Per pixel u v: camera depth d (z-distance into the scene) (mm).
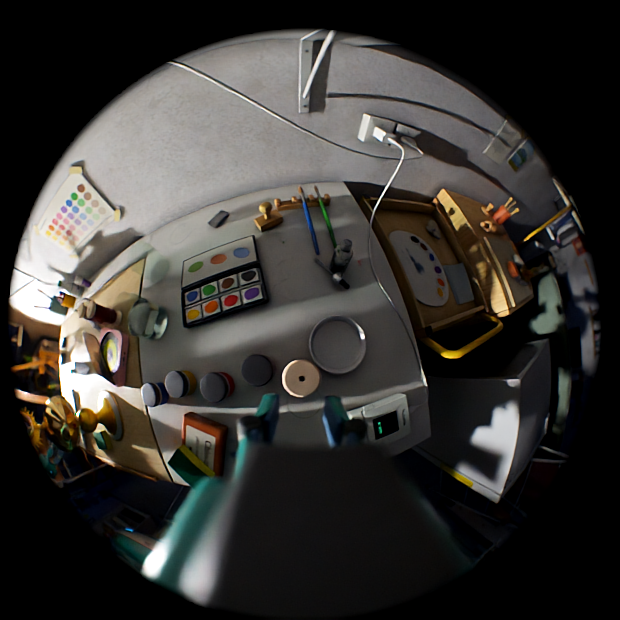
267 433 94
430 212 449
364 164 330
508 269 295
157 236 336
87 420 142
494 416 253
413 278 382
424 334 325
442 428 482
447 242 429
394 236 407
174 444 240
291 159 299
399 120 174
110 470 514
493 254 310
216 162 249
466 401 377
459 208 350
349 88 112
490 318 324
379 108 153
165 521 598
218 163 254
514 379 206
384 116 172
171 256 321
